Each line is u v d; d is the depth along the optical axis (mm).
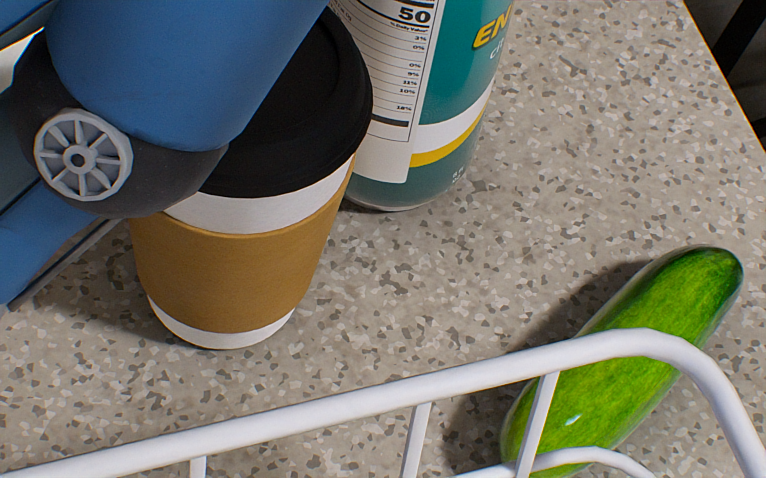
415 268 581
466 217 595
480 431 552
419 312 573
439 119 548
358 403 409
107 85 318
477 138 578
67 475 391
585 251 593
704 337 557
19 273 355
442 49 521
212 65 314
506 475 461
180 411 544
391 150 557
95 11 308
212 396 548
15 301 367
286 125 474
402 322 570
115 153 325
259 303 527
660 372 541
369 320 569
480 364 418
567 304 581
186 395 547
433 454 546
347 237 585
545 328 575
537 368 421
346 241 584
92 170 326
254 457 539
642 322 544
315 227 504
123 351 553
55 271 362
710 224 605
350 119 481
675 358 427
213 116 325
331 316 568
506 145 612
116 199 333
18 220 345
